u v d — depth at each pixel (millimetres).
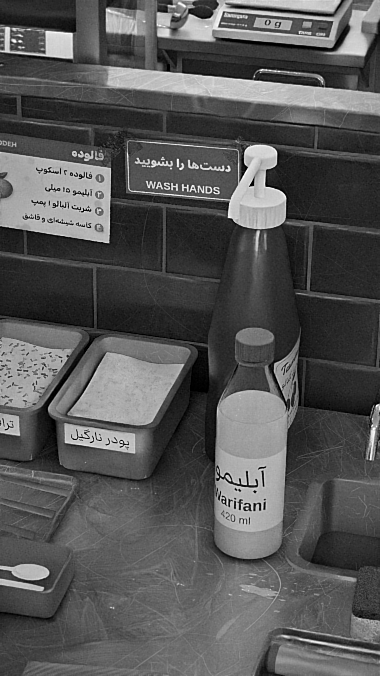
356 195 1561
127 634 1331
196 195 1604
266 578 1402
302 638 1319
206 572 1408
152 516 1483
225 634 1333
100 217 1644
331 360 1654
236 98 1549
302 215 1586
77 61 1645
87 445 1524
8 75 1602
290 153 1560
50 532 1443
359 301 1615
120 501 1505
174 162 1594
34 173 1641
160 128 1584
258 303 1477
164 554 1431
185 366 1602
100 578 1399
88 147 1611
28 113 1614
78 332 1663
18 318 1733
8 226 1678
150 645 1319
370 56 3263
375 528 1551
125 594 1379
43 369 1631
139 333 1699
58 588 1349
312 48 3223
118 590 1384
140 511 1490
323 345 1647
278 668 1271
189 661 1302
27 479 1528
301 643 1317
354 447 1593
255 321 1479
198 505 1500
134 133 1595
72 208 1648
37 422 1543
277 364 1500
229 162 1578
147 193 1618
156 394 1590
